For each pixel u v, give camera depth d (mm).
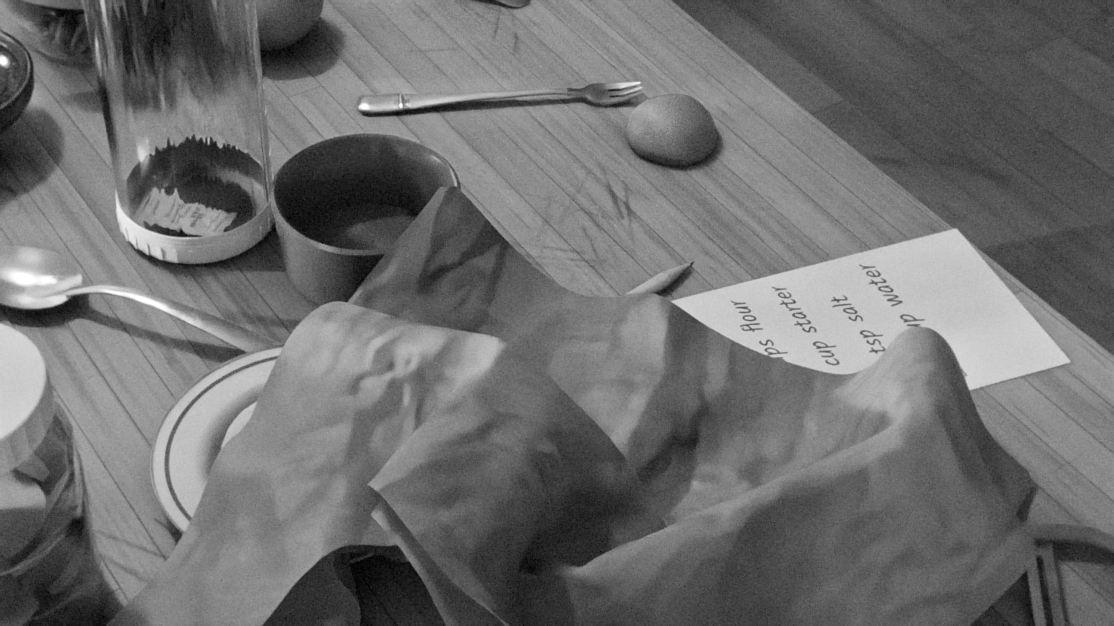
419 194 890
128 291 830
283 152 939
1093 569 756
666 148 935
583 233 901
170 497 748
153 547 748
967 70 2329
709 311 861
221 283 865
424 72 995
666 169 940
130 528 755
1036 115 2263
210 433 778
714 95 988
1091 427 815
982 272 887
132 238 874
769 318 859
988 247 2079
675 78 998
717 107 980
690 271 882
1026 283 2036
